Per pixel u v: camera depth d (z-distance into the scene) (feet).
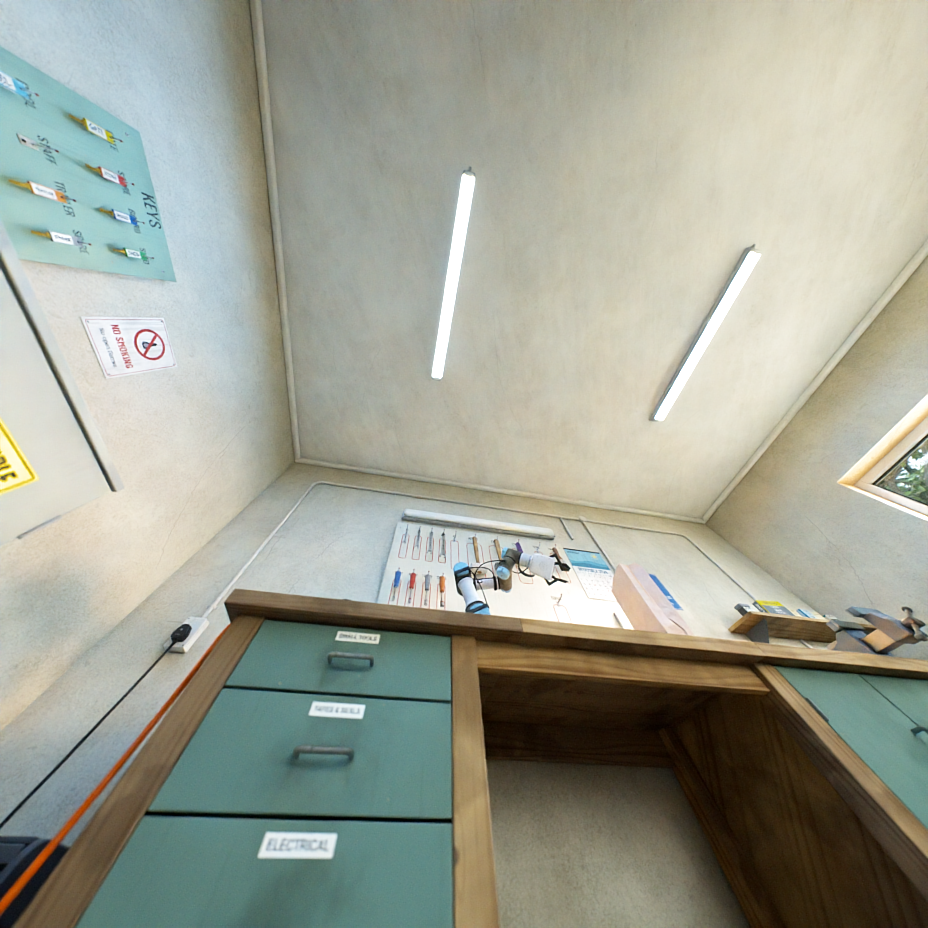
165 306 3.613
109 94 2.742
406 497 7.400
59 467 1.738
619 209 5.392
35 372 1.568
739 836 2.778
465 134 4.874
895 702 2.671
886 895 1.960
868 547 5.847
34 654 2.869
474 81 4.580
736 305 6.222
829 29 4.366
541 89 4.632
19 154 2.194
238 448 5.452
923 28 4.373
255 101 4.504
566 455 8.040
